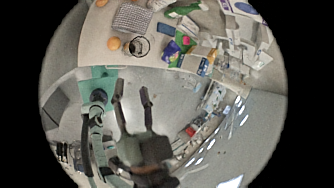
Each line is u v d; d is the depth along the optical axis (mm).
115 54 295
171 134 4047
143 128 2152
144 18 228
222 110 6853
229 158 870
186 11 218
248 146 536
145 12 203
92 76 787
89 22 113
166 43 424
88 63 224
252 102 1603
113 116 1342
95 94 422
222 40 462
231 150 1085
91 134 211
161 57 420
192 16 326
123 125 71
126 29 227
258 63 298
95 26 150
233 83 2152
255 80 796
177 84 2073
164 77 1677
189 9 199
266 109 461
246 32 150
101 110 363
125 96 1328
